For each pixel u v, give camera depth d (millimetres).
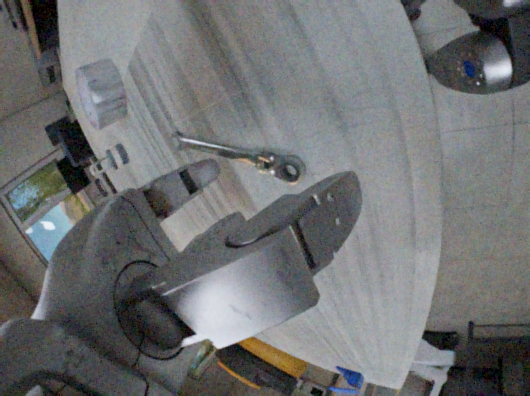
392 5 52
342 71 86
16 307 835
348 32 71
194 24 100
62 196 1781
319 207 58
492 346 1142
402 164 99
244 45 99
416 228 117
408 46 61
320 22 73
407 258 135
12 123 1052
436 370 1228
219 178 198
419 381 2164
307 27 78
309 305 50
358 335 276
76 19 148
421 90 71
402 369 308
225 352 1466
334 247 64
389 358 291
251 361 1360
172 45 120
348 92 91
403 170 101
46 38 600
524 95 347
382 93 82
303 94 104
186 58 123
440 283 1153
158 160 251
